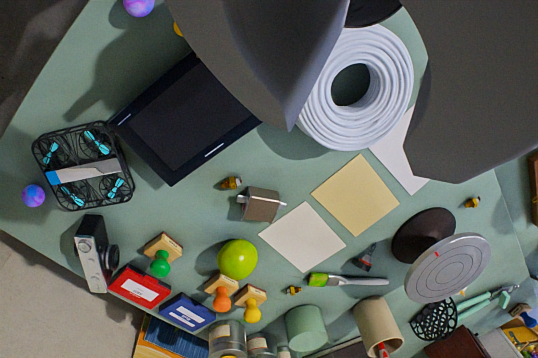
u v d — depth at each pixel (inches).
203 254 22.60
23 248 48.39
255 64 2.97
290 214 21.29
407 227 22.87
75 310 49.36
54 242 20.75
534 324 31.87
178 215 20.49
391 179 20.70
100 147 16.64
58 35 42.53
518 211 26.86
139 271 22.65
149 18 14.01
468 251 19.72
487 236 25.49
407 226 22.83
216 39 2.68
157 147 16.41
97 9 13.45
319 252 23.62
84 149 17.26
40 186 18.21
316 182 20.18
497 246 26.54
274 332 29.31
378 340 24.22
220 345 25.13
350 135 15.99
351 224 22.42
